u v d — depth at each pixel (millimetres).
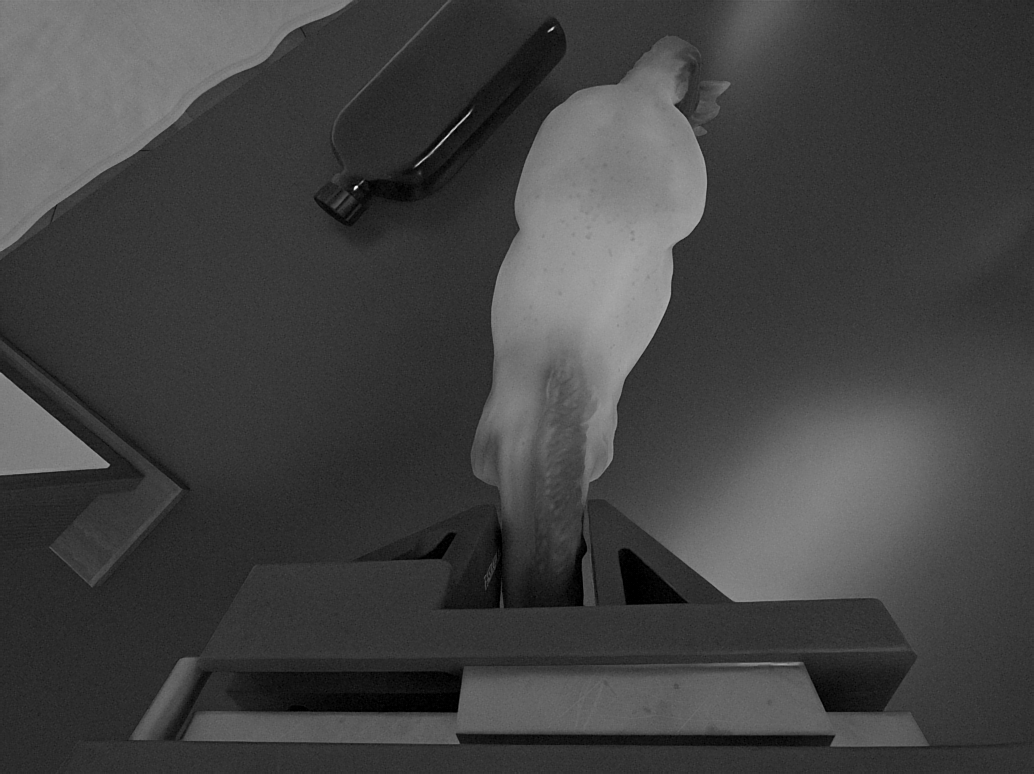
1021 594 280
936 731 267
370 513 321
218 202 394
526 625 65
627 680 60
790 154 364
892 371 318
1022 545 287
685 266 348
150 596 318
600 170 124
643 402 326
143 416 351
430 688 69
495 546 117
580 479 118
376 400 340
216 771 54
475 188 378
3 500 251
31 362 365
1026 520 290
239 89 422
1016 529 289
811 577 291
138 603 318
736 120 376
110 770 56
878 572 289
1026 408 306
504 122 392
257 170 399
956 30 381
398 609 69
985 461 300
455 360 343
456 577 82
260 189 394
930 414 309
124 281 381
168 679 69
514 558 112
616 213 124
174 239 388
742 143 370
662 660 60
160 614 315
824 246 344
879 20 389
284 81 421
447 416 334
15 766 298
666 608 65
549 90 396
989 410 307
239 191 395
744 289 340
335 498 325
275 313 364
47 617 320
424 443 330
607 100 132
